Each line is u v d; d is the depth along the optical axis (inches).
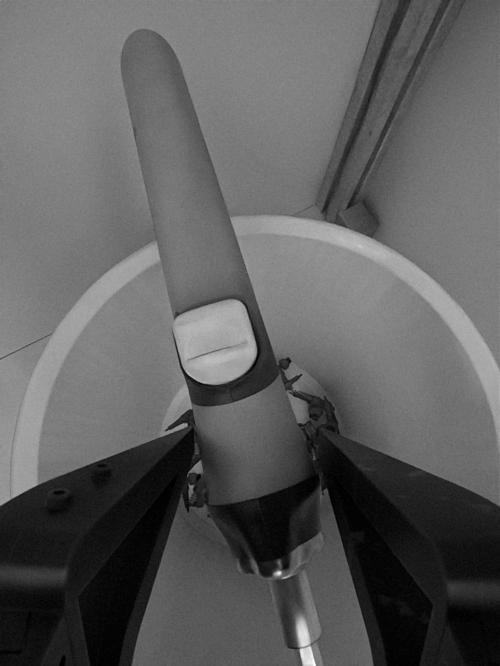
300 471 4.90
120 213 14.77
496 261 15.22
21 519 2.83
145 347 13.38
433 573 2.61
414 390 12.63
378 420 15.52
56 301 17.72
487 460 9.67
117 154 12.30
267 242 10.95
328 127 16.72
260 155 16.02
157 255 10.21
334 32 12.46
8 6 7.78
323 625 10.85
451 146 14.57
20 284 15.41
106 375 11.86
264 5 10.49
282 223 10.50
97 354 10.89
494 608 2.46
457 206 15.64
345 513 4.45
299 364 19.69
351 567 4.26
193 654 9.40
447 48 12.92
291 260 11.72
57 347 9.44
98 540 2.90
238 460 4.79
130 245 16.87
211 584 13.38
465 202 15.21
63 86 9.66
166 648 9.18
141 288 10.73
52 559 2.55
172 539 15.03
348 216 20.79
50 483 3.44
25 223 12.84
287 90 13.62
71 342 9.60
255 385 5.04
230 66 11.60
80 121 10.70
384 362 13.65
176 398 19.37
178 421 18.34
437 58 13.40
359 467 3.99
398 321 11.70
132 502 3.49
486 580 2.48
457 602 2.46
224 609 11.97
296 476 4.84
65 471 10.06
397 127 16.19
